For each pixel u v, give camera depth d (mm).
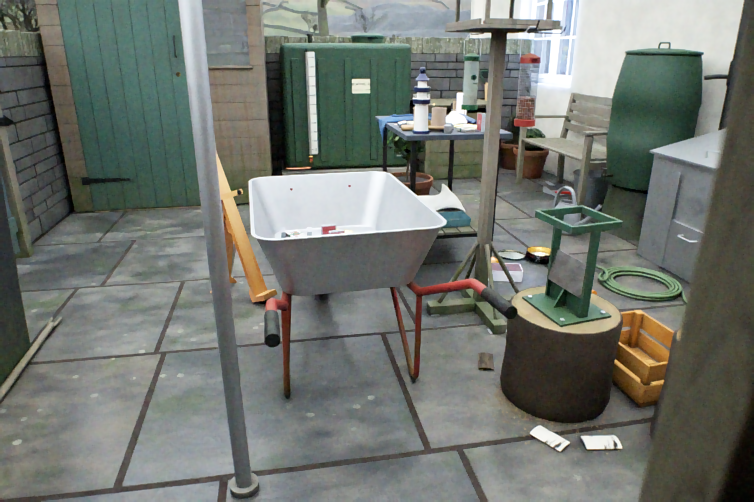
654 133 3165
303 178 2311
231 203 2502
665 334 1975
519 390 1767
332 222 2348
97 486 1452
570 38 5015
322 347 2164
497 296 1297
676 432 242
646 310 2476
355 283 1714
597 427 1698
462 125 2842
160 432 1669
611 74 4232
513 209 4089
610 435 1658
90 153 3858
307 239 1558
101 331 2278
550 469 1523
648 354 2072
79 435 1649
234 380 1311
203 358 2081
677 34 3490
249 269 2527
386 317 2412
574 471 1514
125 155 3909
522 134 4705
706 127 3308
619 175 3392
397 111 4799
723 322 212
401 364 2047
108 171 3926
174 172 4018
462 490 1451
